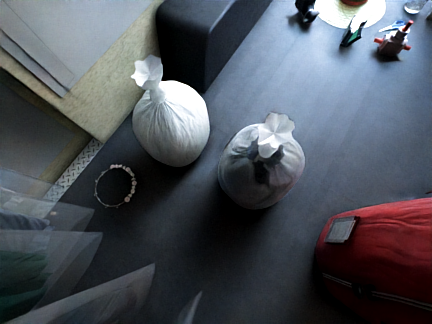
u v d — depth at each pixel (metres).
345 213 0.670
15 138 0.700
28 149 0.755
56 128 0.806
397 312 0.415
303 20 1.067
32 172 0.812
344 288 0.575
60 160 0.896
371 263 0.465
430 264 0.350
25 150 0.747
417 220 0.412
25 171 0.786
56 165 0.891
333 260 0.609
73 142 0.907
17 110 0.664
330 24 1.089
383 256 0.439
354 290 0.486
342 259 0.565
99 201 0.874
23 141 0.726
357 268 0.509
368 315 0.520
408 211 0.446
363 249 0.500
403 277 0.392
